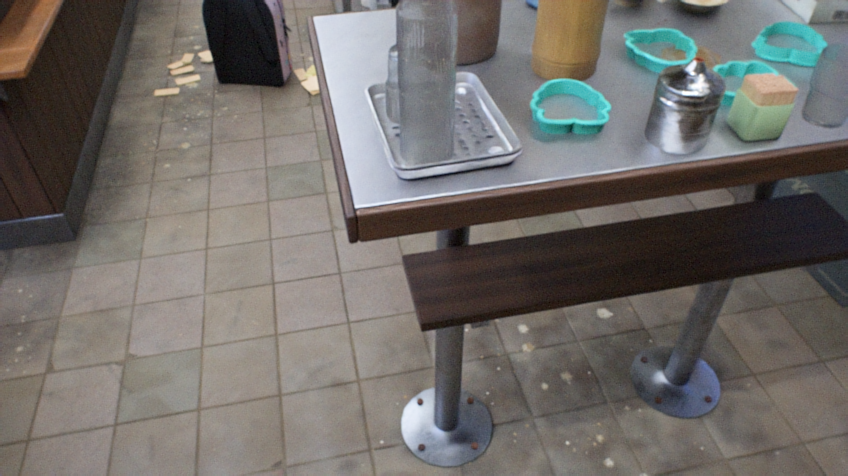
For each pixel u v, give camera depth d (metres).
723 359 1.703
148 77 2.868
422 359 1.713
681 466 1.483
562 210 0.781
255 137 2.503
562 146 0.811
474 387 1.647
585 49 0.897
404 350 1.736
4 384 1.668
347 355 1.726
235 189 2.263
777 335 1.761
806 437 1.533
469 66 0.969
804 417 1.573
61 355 1.737
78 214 2.126
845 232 1.137
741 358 1.708
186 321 1.819
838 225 1.151
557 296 1.032
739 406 1.598
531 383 1.654
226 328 1.798
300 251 2.026
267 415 1.593
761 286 1.898
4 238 2.014
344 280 1.931
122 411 1.605
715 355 1.713
